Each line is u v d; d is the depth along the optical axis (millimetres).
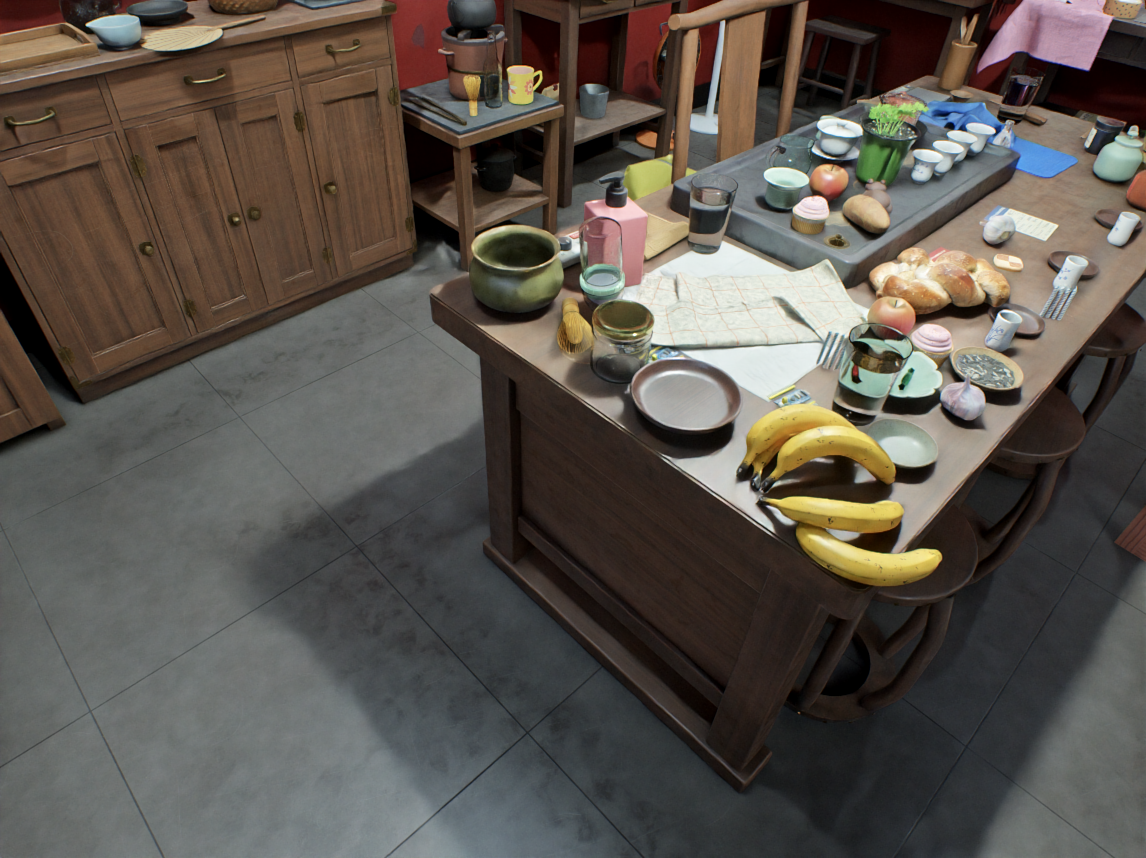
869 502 888
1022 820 1297
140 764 1326
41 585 1599
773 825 1284
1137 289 2664
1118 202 1539
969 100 1979
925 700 1464
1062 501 1873
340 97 2074
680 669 1319
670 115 3141
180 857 1216
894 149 1381
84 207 1766
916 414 1011
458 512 1791
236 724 1388
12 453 1890
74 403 2039
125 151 1761
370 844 1243
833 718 1401
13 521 1727
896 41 3664
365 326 2344
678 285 1201
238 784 1308
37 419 1891
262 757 1345
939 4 3119
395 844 1245
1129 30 2494
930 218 1353
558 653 1521
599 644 1489
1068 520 1826
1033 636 1578
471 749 1369
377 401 2081
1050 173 1630
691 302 1155
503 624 1567
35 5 1787
